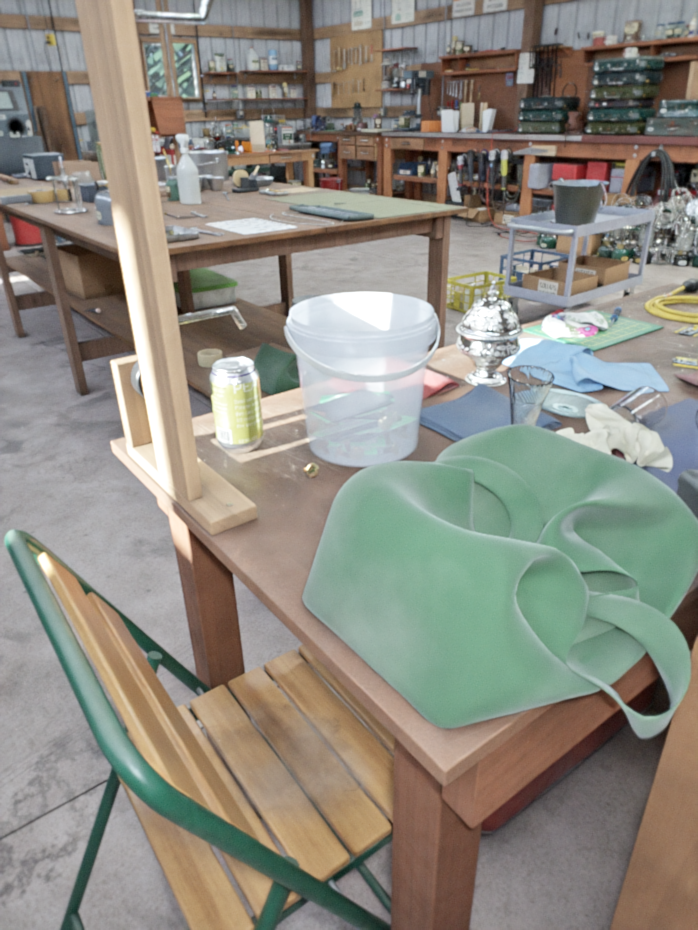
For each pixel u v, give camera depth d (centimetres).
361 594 57.2
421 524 55.0
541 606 56.6
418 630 52.9
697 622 71.1
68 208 282.8
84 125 899.2
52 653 172.5
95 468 261.6
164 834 81.9
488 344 108.8
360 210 265.9
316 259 613.2
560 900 116.8
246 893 75.6
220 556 74.1
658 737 146.2
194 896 75.4
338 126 1044.2
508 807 126.3
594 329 136.7
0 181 411.0
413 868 67.3
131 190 64.2
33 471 260.4
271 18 993.6
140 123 60.4
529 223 390.1
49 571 78.2
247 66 987.2
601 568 59.7
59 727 151.7
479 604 49.7
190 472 77.2
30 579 67.7
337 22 977.9
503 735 52.1
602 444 82.4
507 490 69.5
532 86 748.3
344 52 969.3
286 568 70.1
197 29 935.3
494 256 609.0
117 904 117.7
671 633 55.2
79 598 77.0
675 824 74.1
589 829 128.0
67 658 57.8
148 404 79.8
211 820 54.1
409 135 834.8
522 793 127.7
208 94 979.8
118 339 331.6
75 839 128.3
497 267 567.9
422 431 98.9
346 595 58.6
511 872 121.2
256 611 185.3
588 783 136.6
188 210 276.7
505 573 50.9
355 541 57.7
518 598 57.9
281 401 110.1
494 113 779.1
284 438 97.8
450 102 849.2
